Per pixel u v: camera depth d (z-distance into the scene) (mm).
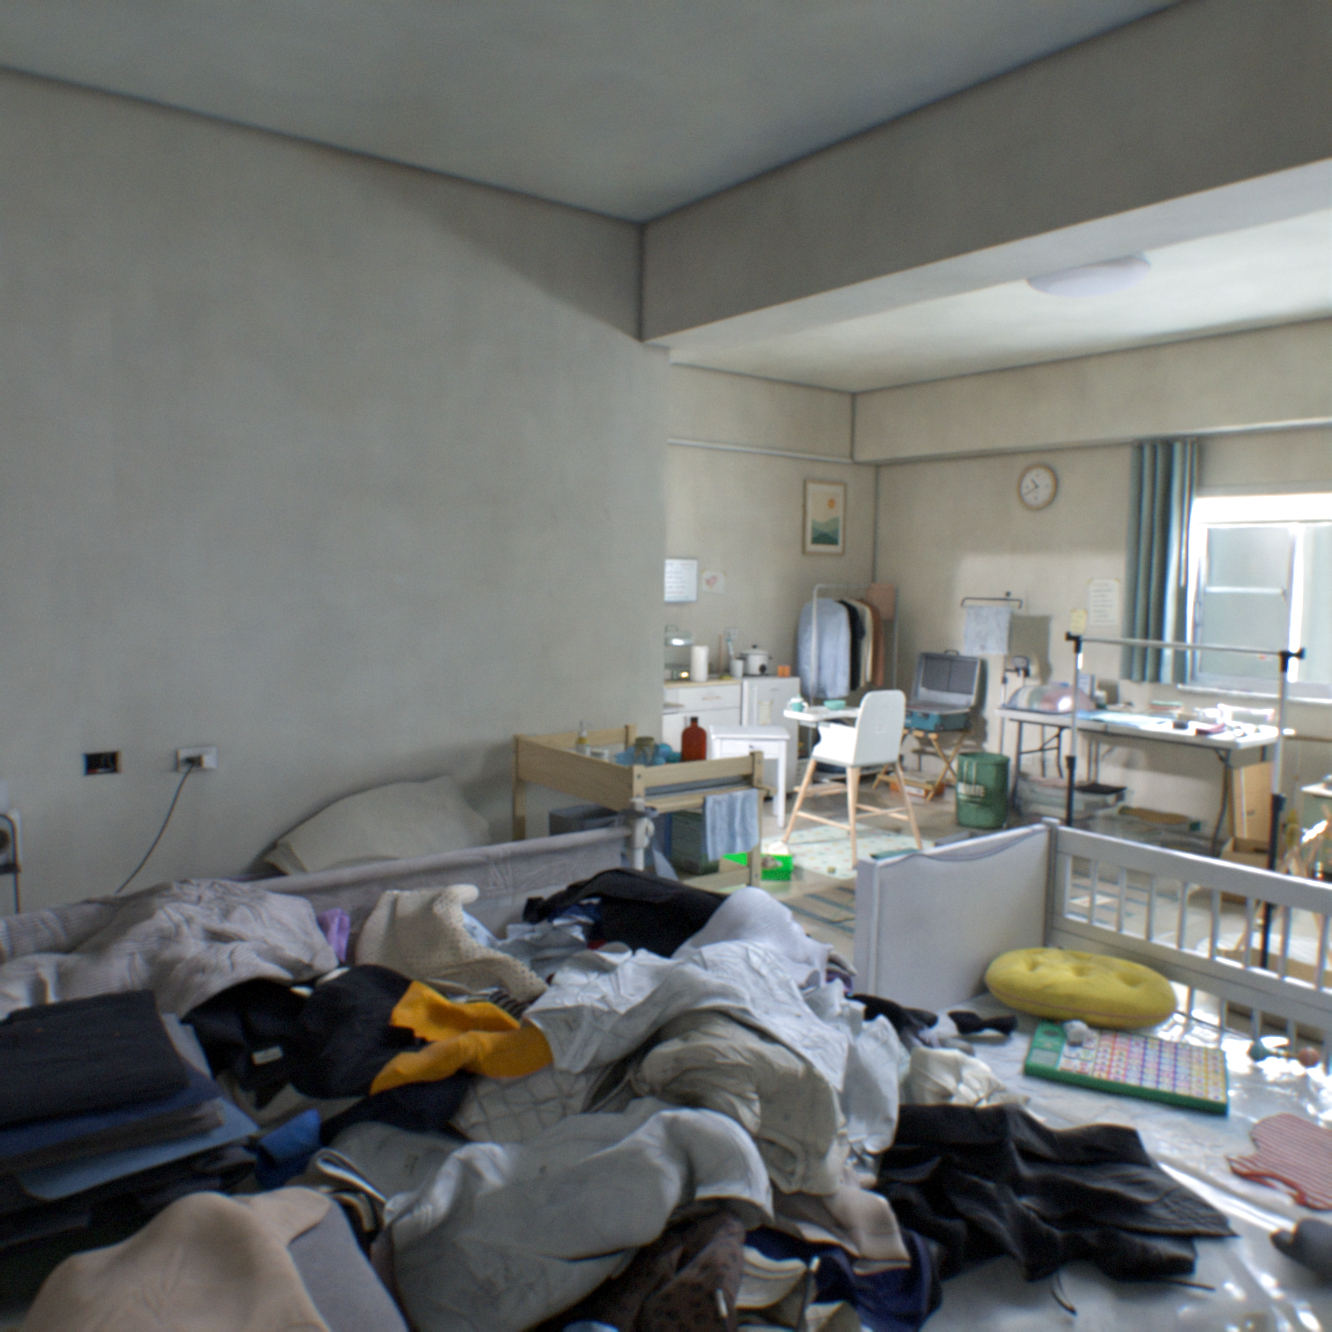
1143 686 6763
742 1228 1139
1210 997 3963
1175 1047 2164
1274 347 5755
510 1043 1597
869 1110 1678
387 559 3797
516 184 3900
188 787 3448
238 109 3263
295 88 3117
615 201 4067
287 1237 1084
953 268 3225
